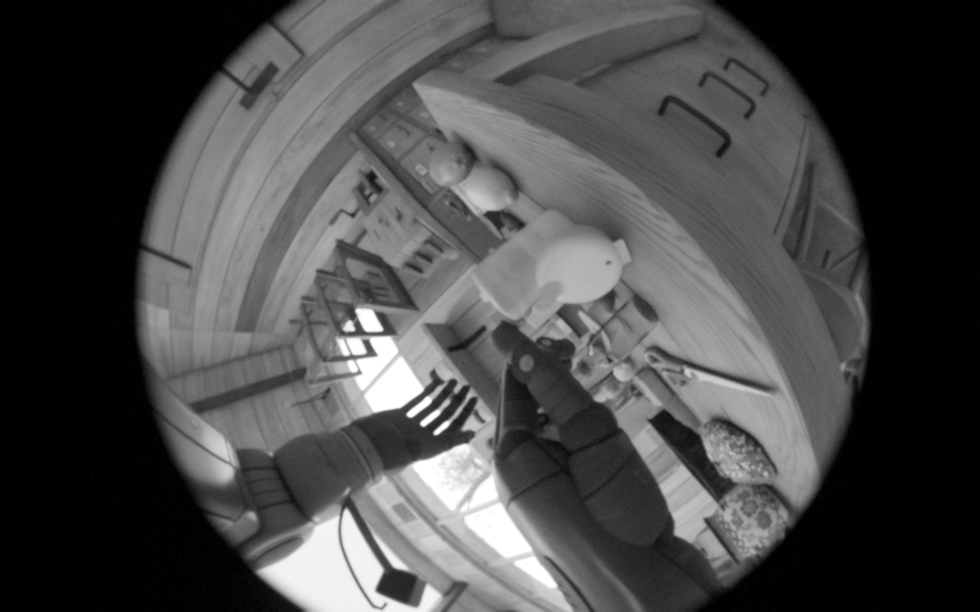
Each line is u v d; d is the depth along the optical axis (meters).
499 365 0.795
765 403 0.074
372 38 0.344
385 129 0.554
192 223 0.231
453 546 0.731
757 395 0.081
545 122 0.107
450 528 0.890
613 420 0.059
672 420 0.374
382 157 0.523
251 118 0.222
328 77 0.372
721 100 0.153
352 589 0.361
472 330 0.838
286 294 0.923
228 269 0.529
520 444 0.066
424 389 0.261
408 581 0.053
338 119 0.536
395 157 0.502
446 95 0.143
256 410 0.733
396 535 0.769
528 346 0.084
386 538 0.721
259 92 0.185
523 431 0.071
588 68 0.187
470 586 0.634
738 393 0.104
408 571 0.060
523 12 0.389
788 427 0.054
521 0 0.334
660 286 0.134
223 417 0.531
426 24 0.394
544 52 0.144
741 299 0.069
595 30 0.135
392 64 0.482
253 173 0.414
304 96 0.367
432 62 0.565
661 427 0.383
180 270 0.239
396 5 0.269
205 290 0.450
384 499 0.847
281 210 0.621
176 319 0.328
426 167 0.460
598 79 0.212
